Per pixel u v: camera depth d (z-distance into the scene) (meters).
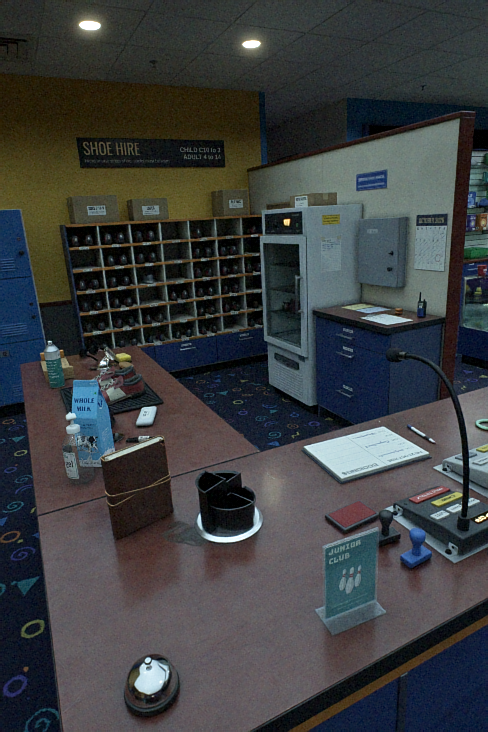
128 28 3.239
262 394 4.449
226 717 0.681
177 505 1.202
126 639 0.820
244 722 0.673
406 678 0.850
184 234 4.777
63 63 3.842
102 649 0.803
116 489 1.053
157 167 4.737
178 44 3.576
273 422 3.824
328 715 0.774
